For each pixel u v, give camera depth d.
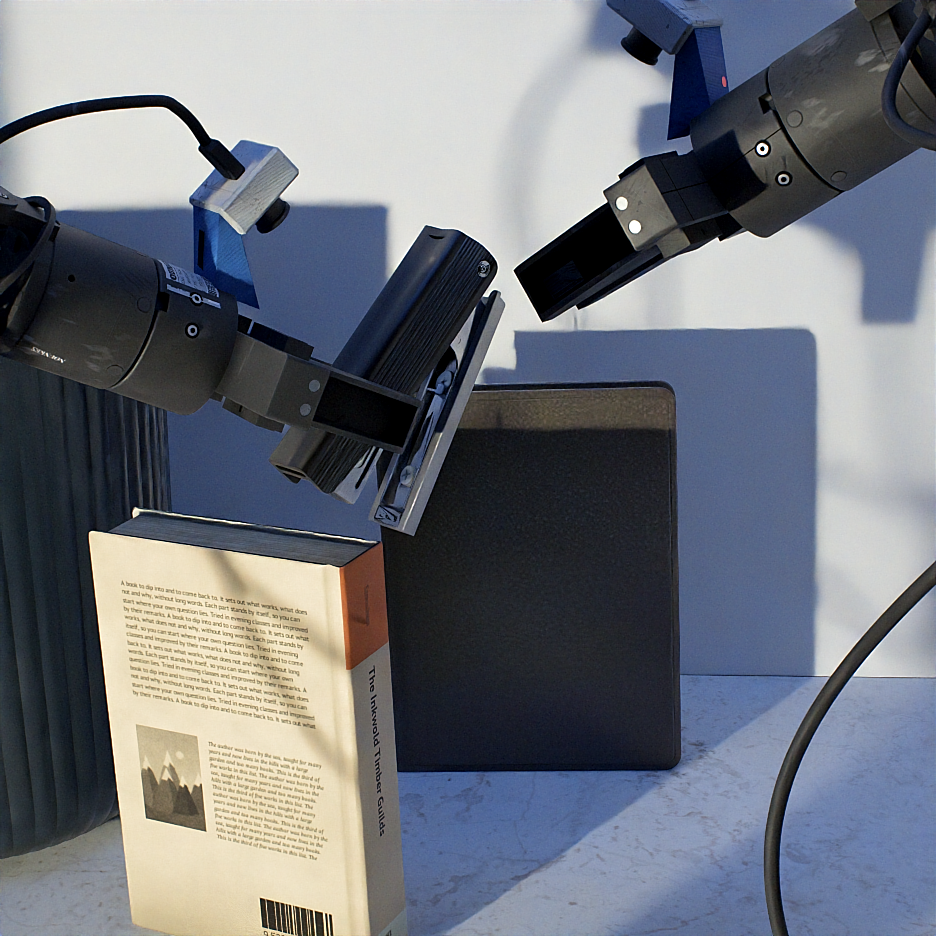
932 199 1.209
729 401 1.266
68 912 1.077
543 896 1.070
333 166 1.252
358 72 1.231
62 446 1.040
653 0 0.781
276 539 0.976
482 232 1.253
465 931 1.040
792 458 1.273
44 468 1.036
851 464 1.269
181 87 1.249
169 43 1.241
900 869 1.079
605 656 1.180
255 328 0.829
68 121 1.266
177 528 0.999
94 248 0.788
